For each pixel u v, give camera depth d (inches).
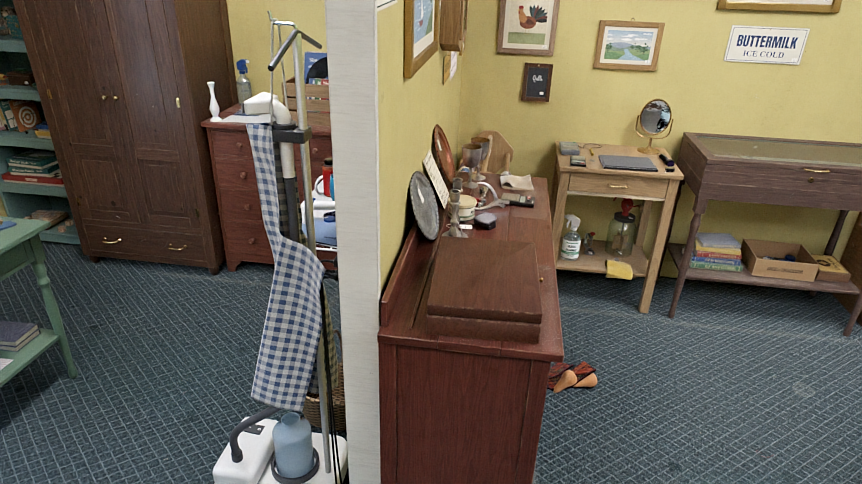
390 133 55.11
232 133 118.11
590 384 99.85
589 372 100.18
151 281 128.89
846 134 117.47
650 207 127.74
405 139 63.46
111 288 125.83
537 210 81.61
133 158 120.58
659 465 86.06
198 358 105.36
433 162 83.08
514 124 126.64
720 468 85.87
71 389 97.16
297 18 123.39
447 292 54.86
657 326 118.58
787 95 115.85
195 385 98.89
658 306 125.41
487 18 117.76
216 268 130.12
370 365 58.41
